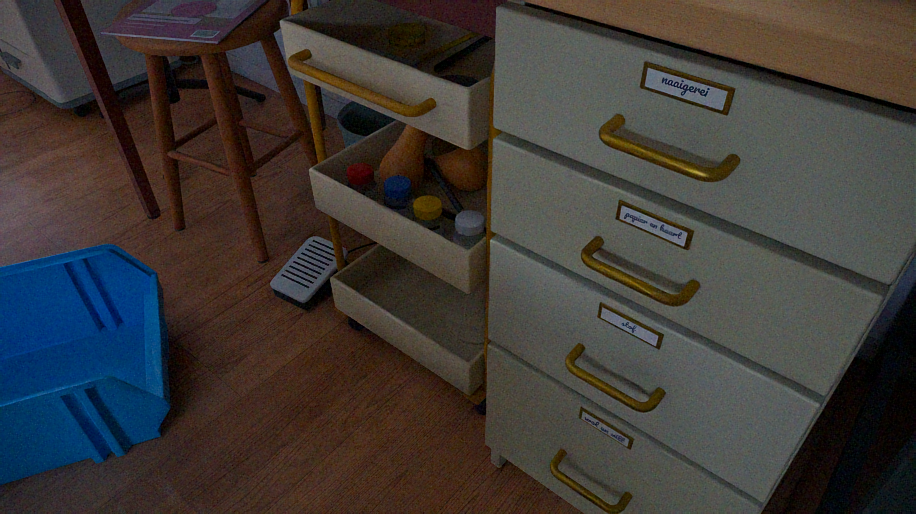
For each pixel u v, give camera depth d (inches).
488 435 35.60
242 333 46.89
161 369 39.46
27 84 70.92
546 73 20.45
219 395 42.78
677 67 17.56
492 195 25.10
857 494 37.28
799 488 37.58
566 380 28.29
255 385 43.37
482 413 40.63
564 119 20.94
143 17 43.96
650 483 28.27
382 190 39.44
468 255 31.20
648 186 20.19
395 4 24.49
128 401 37.36
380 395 42.70
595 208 22.06
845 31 14.30
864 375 43.36
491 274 27.78
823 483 37.80
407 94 27.92
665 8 16.32
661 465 27.10
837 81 14.66
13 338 44.50
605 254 22.88
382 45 34.93
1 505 37.08
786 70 15.25
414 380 43.61
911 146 14.92
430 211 34.26
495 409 33.61
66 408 35.36
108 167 63.34
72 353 45.37
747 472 24.01
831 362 19.27
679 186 19.47
